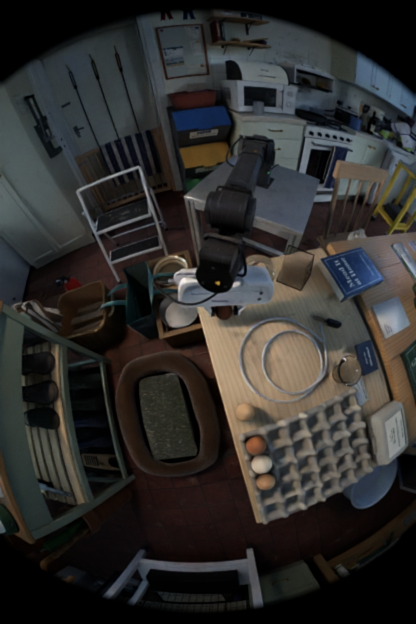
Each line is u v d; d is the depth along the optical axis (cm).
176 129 96.8
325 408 36.1
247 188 28.2
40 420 57.8
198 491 86.1
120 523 74.6
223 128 101.4
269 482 29.7
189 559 59.2
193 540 68.5
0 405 35.3
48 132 83.4
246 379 44.3
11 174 78.6
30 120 57.4
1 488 19.4
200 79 85.9
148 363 106.6
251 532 68.4
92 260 163.5
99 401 107.8
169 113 100.5
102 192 187.3
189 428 95.1
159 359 106.5
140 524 75.1
